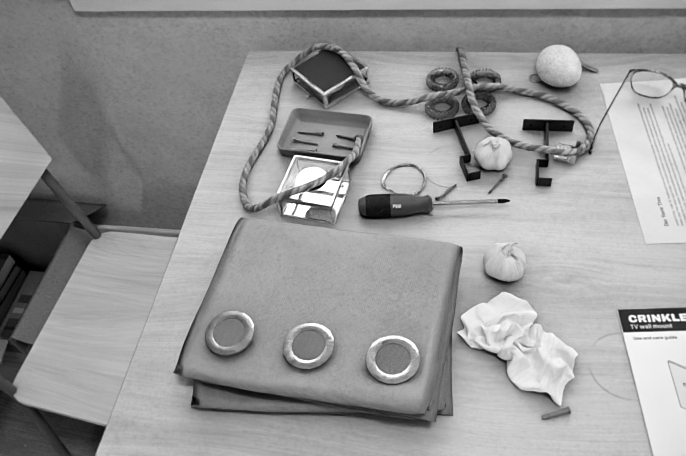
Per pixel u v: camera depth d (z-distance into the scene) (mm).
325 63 1072
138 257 1313
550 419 721
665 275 806
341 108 1053
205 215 957
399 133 1004
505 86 1010
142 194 1701
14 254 1768
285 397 749
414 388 692
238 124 1062
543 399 735
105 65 1357
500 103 1014
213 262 905
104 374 1167
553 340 767
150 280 1276
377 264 811
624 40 1103
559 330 781
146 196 1705
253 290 814
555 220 874
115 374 1164
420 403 679
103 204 1721
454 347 785
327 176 901
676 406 710
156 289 1261
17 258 1784
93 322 1235
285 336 768
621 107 976
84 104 1464
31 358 1206
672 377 729
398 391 693
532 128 969
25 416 1640
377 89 1068
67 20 1279
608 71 1025
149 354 833
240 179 978
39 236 1659
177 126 1469
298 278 817
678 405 710
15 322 1655
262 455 738
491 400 741
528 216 883
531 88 1025
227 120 1070
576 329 779
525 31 1122
